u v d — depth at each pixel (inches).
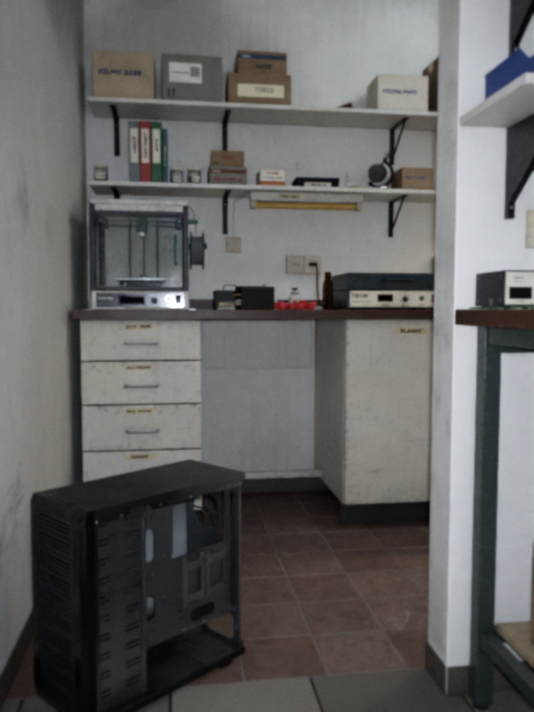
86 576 52.96
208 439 126.18
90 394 99.42
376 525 108.62
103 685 56.18
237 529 66.83
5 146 62.24
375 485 106.64
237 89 114.03
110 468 100.59
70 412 99.34
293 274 126.26
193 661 64.12
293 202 118.91
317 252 126.61
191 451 102.13
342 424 106.89
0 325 59.93
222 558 65.87
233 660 66.68
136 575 58.18
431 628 63.94
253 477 119.86
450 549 59.65
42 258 79.24
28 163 72.04
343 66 124.86
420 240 129.27
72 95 103.92
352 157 126.29
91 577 53.30
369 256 128.08
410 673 64.27
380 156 127.02
